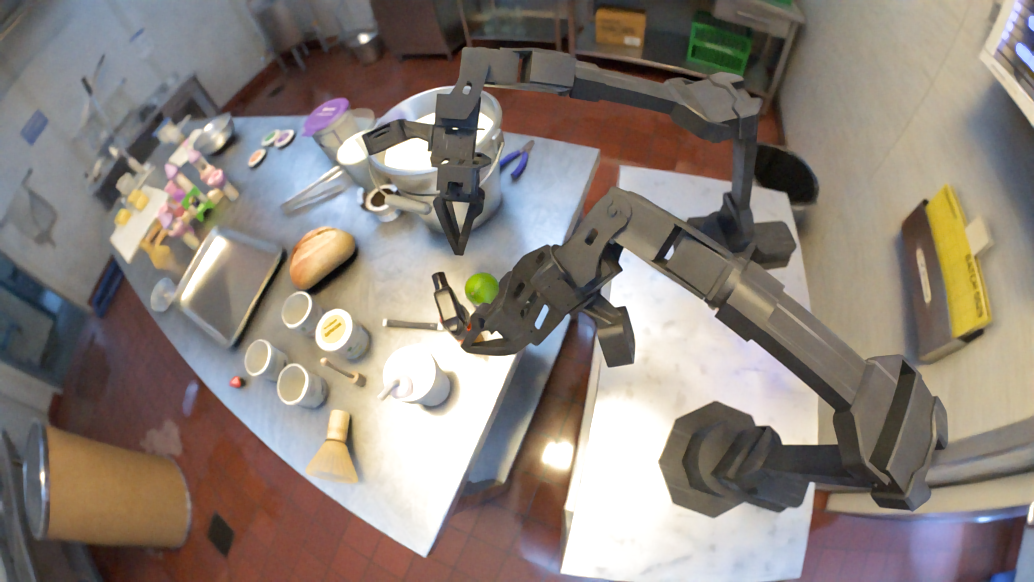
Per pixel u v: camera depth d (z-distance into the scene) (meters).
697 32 2.086
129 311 1.944
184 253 0.786
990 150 0.254
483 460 1.058
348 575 1.044
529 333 0.280
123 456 0.952
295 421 0.520
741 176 0.483
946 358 0.375
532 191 0.677
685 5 1.941
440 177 0.317
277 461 1.299
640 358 0.648
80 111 1.449
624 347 0.313
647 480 0.542
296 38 2.808
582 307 0.320
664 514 0.508
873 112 0.758
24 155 0.973
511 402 1.137
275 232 0.740
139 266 0.821
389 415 0.511
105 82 1.595
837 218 1.012
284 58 3.591
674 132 1.900
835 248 1.000
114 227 1.034
